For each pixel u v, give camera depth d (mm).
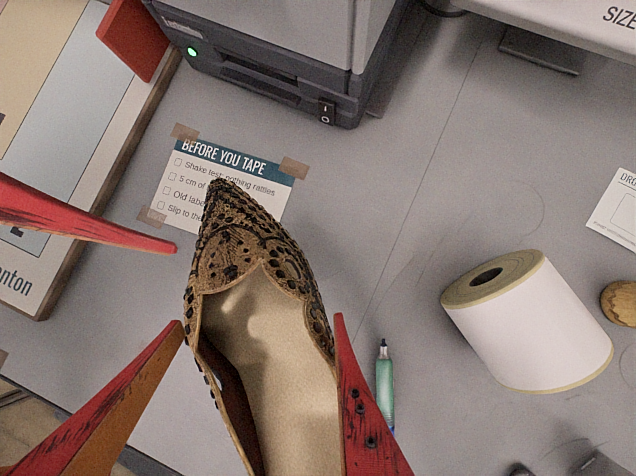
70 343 286
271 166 292
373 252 278
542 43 285
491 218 275
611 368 255
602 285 263
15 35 314
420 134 288
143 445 271
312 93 249
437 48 297
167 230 293
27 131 301
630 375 253
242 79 264
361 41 173
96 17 311
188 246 290
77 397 280
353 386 93
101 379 280
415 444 258
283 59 221
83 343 285
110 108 298
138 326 284
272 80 264
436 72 294
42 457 76
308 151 293
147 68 285
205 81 308
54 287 282
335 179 288
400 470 69
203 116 304
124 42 254
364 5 150
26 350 288
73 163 294
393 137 289
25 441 1134
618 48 177
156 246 100
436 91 292
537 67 288
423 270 274
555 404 254
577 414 253
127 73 301
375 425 80
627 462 246
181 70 311
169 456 269
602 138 277
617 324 255
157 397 275
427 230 277
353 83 213
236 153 296
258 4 179
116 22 241
